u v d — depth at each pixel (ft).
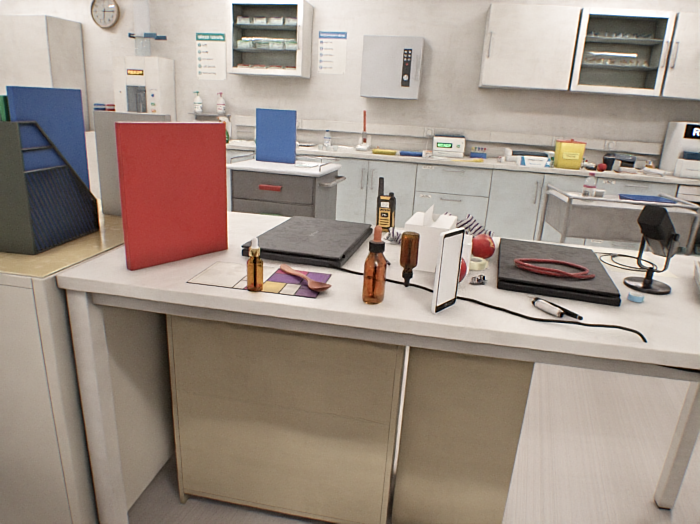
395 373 4.229
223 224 3.995
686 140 12.212
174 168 3.534
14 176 3.452
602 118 13.572
